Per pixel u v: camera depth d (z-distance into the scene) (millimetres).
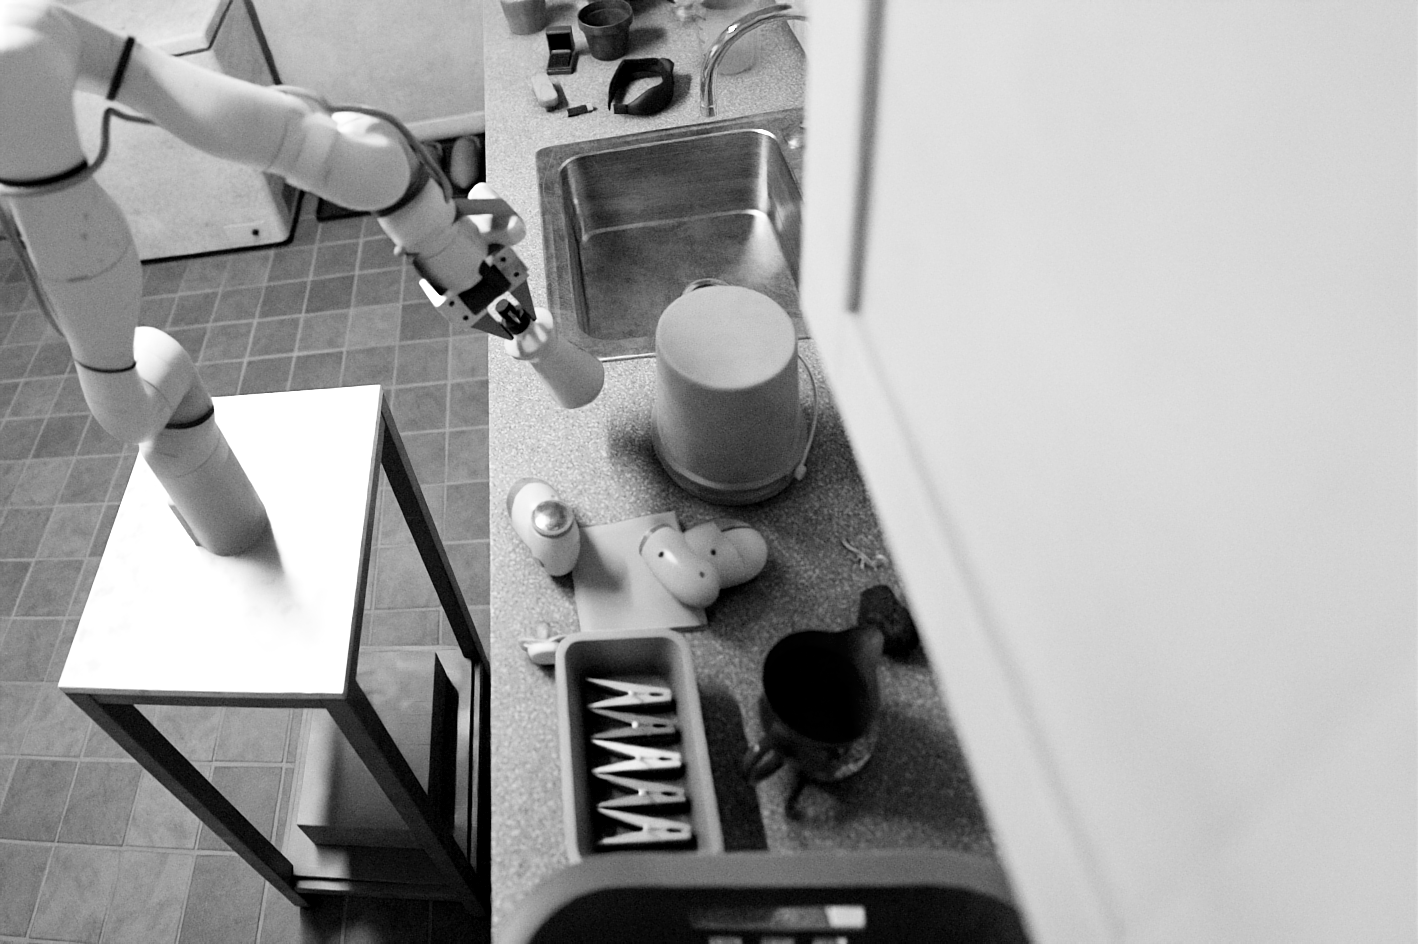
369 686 1575
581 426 1146
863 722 777
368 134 804
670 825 758
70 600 2150
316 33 3098
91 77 751
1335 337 147
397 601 1948
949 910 516
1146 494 211
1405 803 134
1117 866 245
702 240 1581
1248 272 167
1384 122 132
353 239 2994
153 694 983
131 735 1076
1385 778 137
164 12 2750
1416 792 131
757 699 841
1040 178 244
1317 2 141
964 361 316
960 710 342
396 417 2362
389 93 3216
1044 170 241
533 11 1926
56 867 1668
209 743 1795
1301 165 150
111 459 2485
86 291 797
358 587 1028
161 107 751
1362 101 135
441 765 1518
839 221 429
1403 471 136
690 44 1779
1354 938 147
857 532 943
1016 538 290
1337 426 149
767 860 538
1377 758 138
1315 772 153
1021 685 298
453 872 1286
